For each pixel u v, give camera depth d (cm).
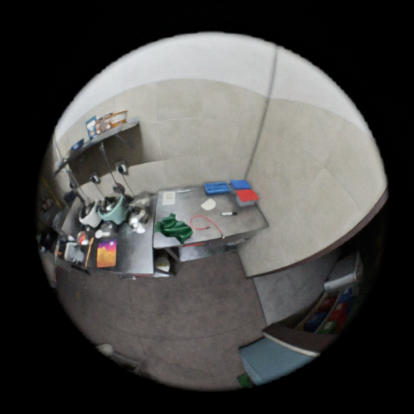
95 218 53.4
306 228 43.5
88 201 40.2
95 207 53.0
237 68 20.4
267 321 77.2
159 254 113.0
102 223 62.0
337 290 53.6
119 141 42.8
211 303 98.2
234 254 143.8
